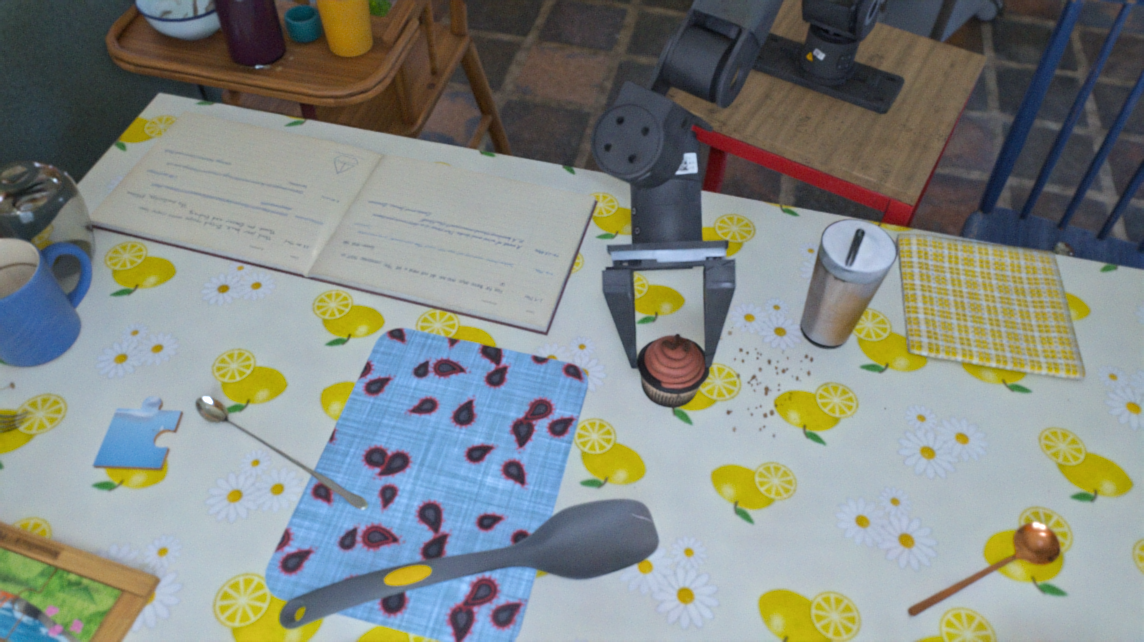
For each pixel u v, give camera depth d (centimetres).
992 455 78.3
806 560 71.6
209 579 69.4
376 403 80.0
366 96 111.8
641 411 80.4
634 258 73.5
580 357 84.2
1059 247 138.1
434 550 71.1
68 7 138.4
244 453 76.7
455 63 149.2
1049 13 265.5
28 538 70.3
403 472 75.6
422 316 87.0
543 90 235.3
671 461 77.1
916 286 89.9
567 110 230.1
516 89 235.3
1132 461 78.2
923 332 85.8
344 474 75.3
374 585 66.2
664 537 72.5
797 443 78.6
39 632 65.6
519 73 240.3
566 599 69.0
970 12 243.8
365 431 78.1
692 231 73.7
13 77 130.7
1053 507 75.1
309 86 110.2
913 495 75.6
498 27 253.9
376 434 78.0
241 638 66.5
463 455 76.8
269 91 111.6
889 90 107.1
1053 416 81.1
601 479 75.8
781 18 118.6
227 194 96.1
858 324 87.6
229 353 83.6
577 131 224.7
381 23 121.6
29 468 75.3
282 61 115.4
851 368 84.1
